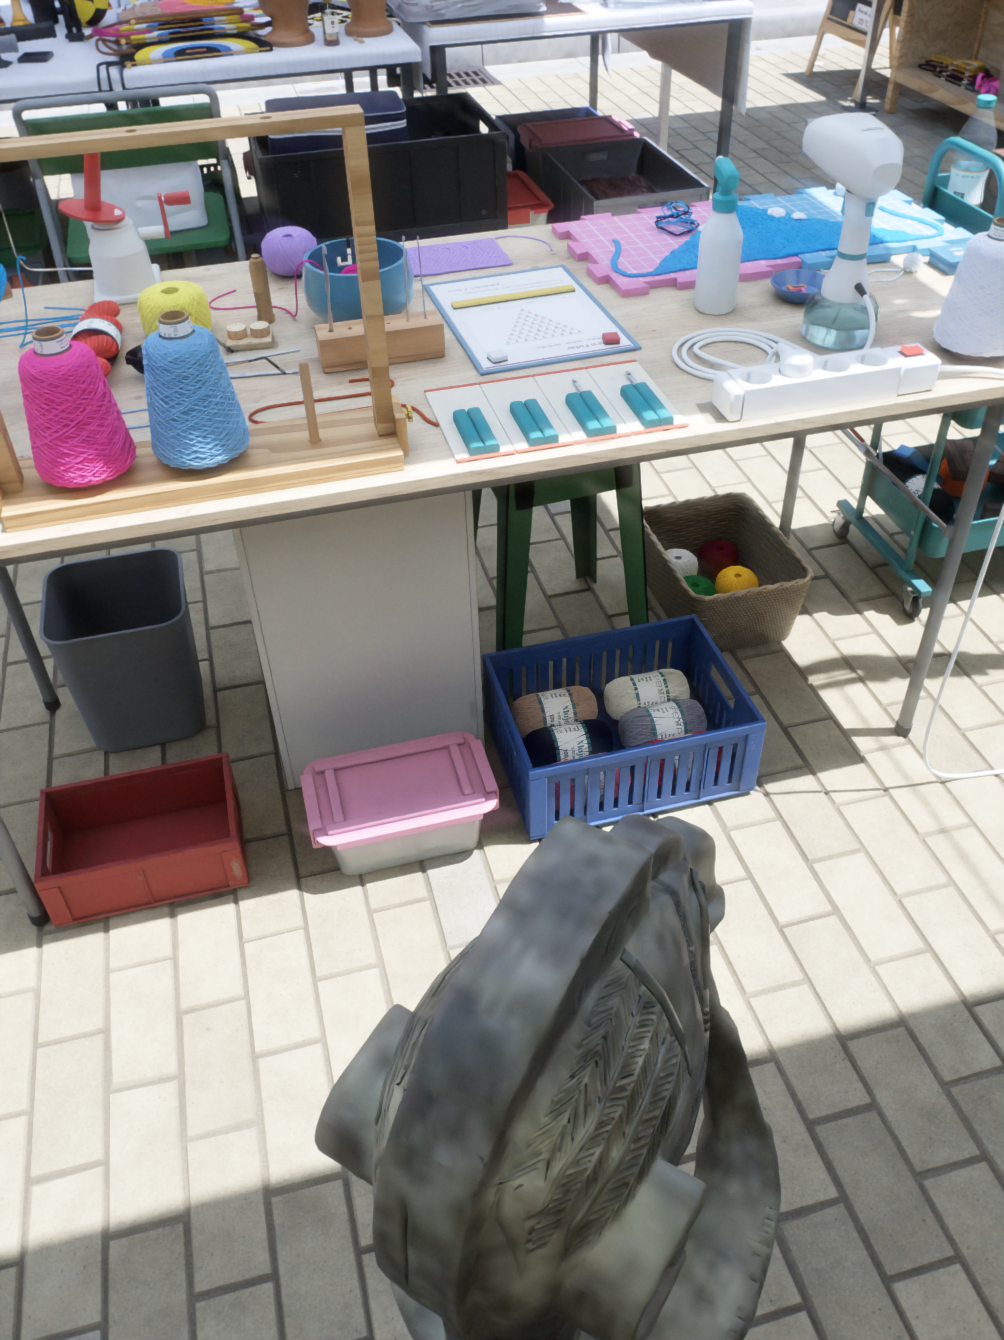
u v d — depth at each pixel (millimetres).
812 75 5513
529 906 546
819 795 1905
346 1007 1618
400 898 1763
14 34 2861
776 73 5562
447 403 1416
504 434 1352
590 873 554
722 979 1636
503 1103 509
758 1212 801
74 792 1809
